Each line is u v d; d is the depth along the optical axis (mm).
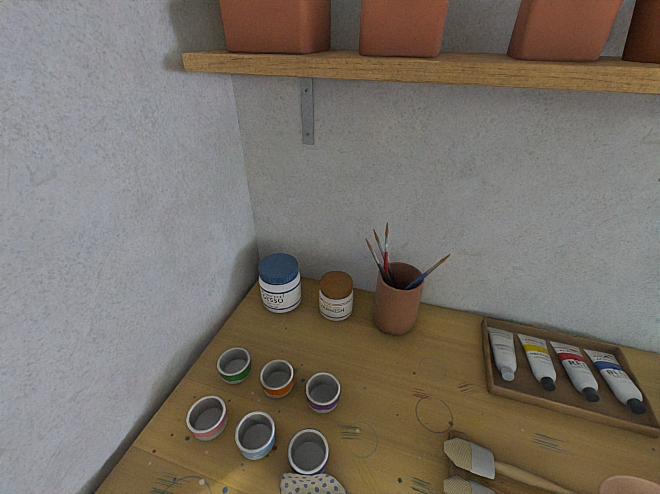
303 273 808
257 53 407
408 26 349
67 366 382
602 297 598
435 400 539
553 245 572
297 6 362
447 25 445
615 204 505
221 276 670
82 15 330
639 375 581
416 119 525
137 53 396
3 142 287
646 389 558
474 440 487
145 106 421
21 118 296
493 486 438
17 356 329
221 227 637
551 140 483
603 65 299
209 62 406
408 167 574
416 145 548
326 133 585
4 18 273
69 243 358
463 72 330
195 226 561
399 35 356
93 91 354
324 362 599
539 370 552
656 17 306
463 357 610
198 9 478
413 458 466
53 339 361
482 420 512
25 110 298
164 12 423
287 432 495
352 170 610
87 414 420
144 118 422
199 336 632
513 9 415
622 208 505
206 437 471
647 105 427
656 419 494
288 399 539
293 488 431
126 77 388
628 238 527
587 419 512
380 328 656
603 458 467
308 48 396
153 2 405
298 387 557
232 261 701
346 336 650
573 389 552
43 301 343
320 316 695
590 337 654
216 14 516
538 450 476
